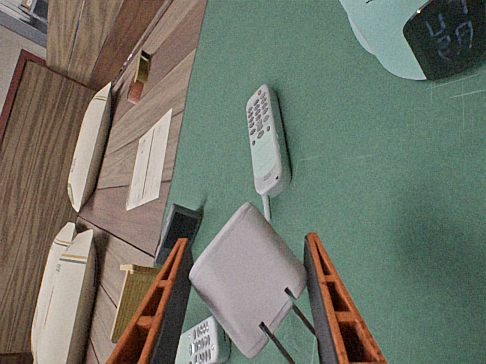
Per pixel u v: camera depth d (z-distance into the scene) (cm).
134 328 7.5
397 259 21.0
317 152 29.8
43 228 170.2
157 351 7.0
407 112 22.8
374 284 22.0
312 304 9.1
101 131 144.1
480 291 16.7
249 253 9.0
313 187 29.2
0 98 390.9
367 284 22.4
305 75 33.9
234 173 41.8
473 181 18.2
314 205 28.5
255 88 42.3
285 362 27.1
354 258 23.8
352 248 24.2
